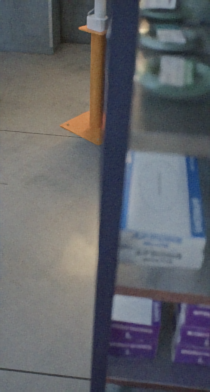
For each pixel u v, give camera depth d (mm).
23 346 1864
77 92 3960
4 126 3389
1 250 2314
